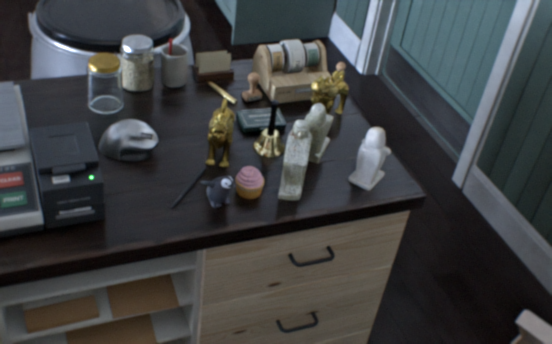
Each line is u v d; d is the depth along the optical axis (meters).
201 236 1.372
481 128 2.879
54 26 1.869
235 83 1.829
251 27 3.839
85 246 1.315
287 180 1.484
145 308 1.538
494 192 2.868
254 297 1.609
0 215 1.265
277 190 1.507
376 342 2.363
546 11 2.457
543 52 2.500
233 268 1.514
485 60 2.984
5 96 1.464
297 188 1.485
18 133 1.371
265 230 1.429
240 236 1.412
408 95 3.575
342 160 1.619
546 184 2.583
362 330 1.882
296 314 1.717
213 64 1.808
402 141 3.319
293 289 1.645
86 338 1.601
